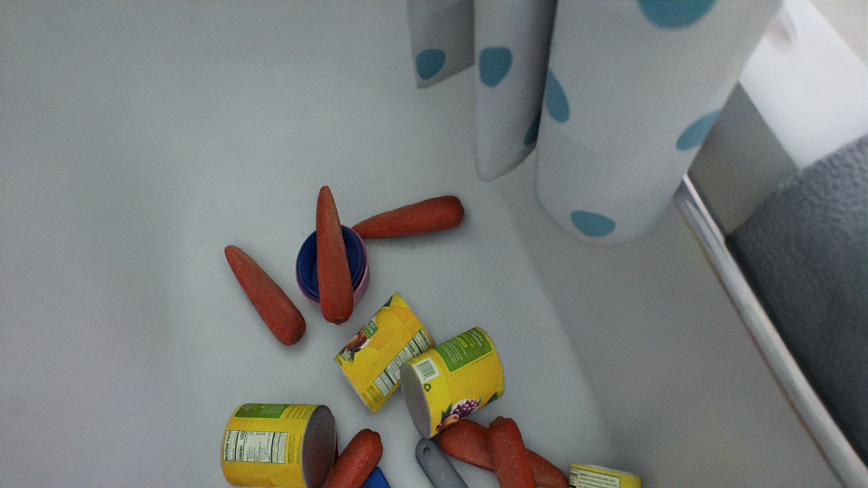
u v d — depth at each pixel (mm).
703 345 460
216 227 770
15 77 588
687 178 359
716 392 462
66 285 574
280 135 809
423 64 430
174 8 709
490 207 761
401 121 815
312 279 731
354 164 797
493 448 597
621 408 627
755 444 434
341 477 617
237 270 724
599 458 648
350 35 803
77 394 542
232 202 782
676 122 286
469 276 736
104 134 680
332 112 819
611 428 647
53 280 560
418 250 752
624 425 628
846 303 299
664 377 535
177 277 733
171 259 735
